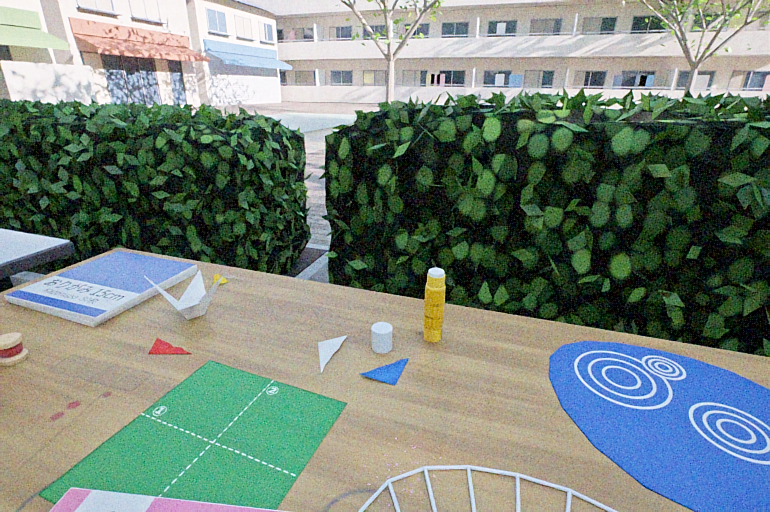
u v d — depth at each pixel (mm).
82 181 947
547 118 637
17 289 513
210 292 451
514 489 263
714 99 617
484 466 279
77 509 239
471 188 638
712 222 562
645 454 288
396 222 742
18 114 969
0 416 315
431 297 399
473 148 650
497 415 324
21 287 519
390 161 705
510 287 699
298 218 1116
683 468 278
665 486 265
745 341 614
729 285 594
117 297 472
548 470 277
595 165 592
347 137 726
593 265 645
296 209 1067
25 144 965
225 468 274
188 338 418
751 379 367
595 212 621
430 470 276
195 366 376
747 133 508
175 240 929
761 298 579
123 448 288
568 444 297
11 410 321
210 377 362
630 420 318
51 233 1064
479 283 716
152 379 358
